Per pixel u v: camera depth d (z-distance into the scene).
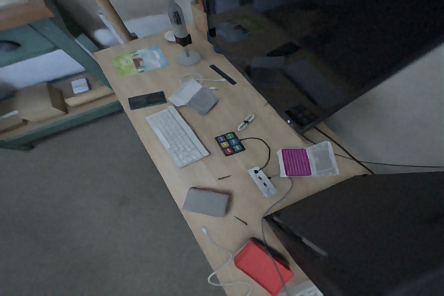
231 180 0.521
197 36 0.749
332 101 0.270
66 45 0.787
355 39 0.192
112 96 1.311
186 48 0.639
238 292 0.424
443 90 0.309
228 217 0.485
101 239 1.140
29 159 1.370
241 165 0.537
